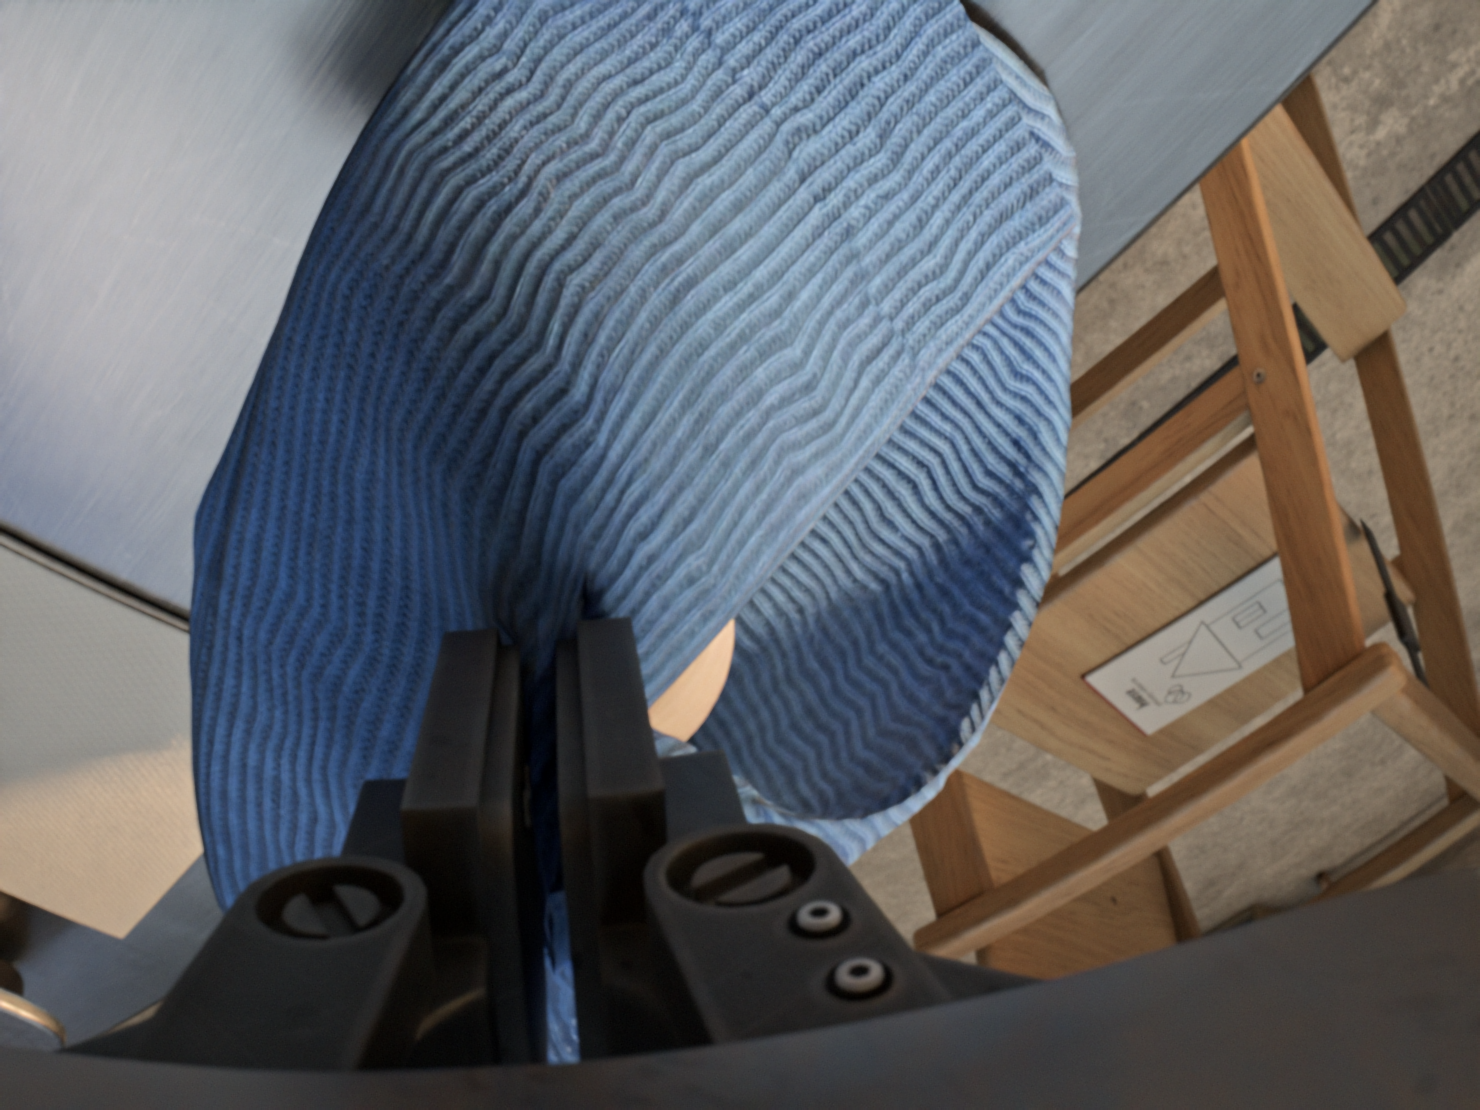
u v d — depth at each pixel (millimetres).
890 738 159
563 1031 123
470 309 124
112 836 257
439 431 119
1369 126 1465
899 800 137
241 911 68
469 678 100
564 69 145
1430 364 1737
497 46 144
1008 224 152
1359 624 732
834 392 143
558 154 138
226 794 134
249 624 132
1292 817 2621
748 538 132
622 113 144
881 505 188
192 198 164
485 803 80
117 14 149
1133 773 1121
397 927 67
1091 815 2412
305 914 69
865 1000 57
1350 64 1410
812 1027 55
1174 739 1093
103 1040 61
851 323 146
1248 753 730
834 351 144
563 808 80
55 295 172
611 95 145
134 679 220
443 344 123
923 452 188
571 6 146
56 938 300
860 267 148
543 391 120
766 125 149
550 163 137
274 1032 55
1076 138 171
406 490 122
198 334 177
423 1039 66
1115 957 943
